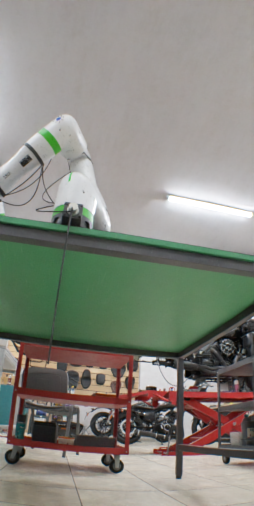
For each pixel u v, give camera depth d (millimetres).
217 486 1433
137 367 8343
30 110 2997
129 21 2195
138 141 3313
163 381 8288
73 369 8089
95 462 2431
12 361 2989
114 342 1944
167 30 2242
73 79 2689
